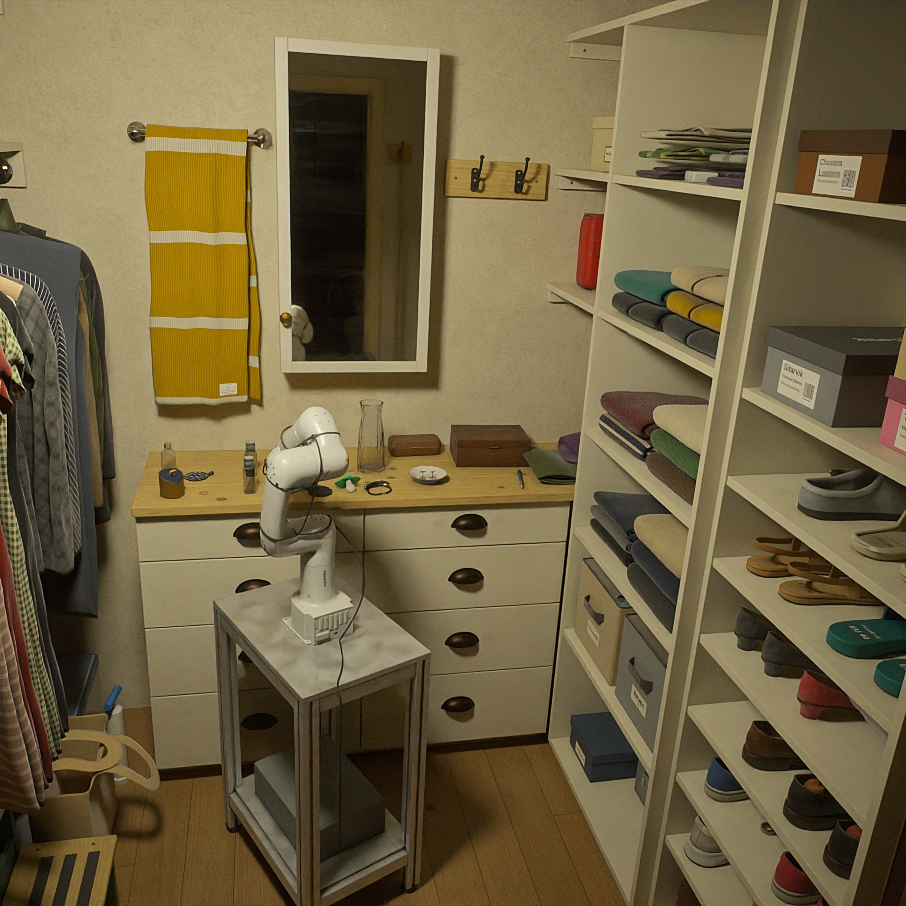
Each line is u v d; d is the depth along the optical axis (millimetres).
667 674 1876
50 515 1841
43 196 2264
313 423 1840
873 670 1393
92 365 2114
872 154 1295
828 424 1419
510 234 2550
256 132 2305
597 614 2307
